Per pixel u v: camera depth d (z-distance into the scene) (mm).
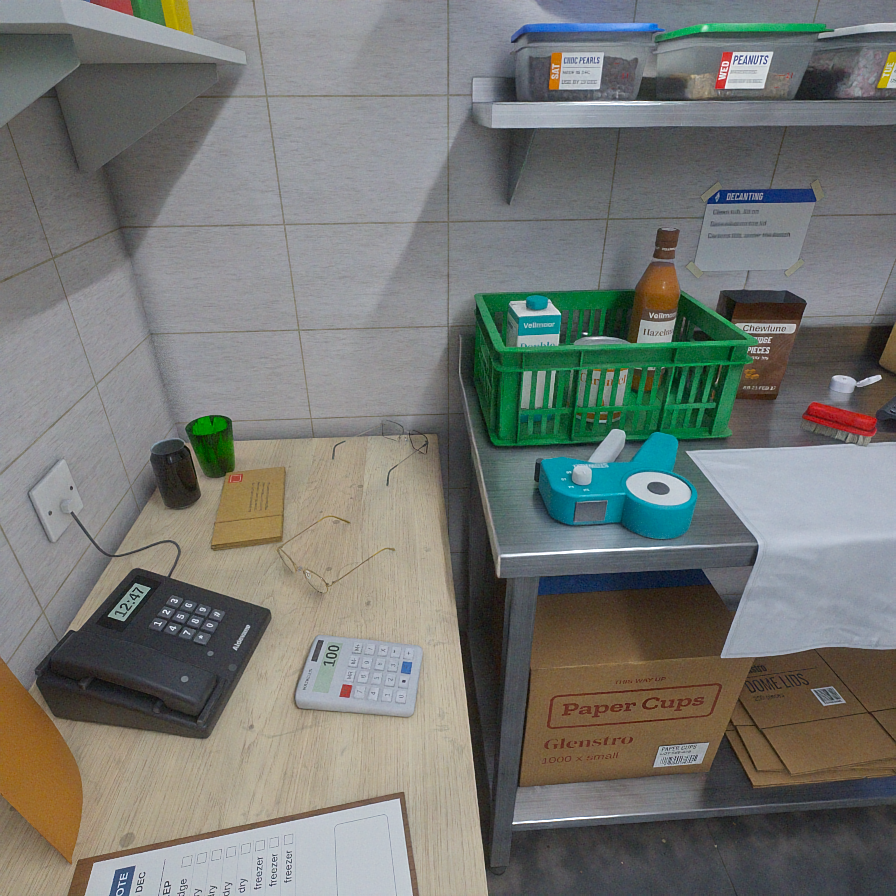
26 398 772
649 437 882
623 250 1124
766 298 1068
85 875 553
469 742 668
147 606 770
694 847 1253
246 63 916
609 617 1078
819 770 1172
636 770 1168
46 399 814
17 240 766
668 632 1047
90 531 912
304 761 650
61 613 831
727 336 937
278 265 1098
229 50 827
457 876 553
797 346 1215
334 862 560
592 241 1112
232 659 742
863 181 1087
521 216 1080
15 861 566
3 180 743
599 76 796
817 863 1226
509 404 904
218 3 893
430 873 555
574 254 1122
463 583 1546
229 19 904
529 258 1121
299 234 1072
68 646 666
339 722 691
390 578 899
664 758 1151
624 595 1125
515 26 932
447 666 758
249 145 994
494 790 1071
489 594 1573
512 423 922
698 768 1182
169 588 802
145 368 1122
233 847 572
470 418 1030
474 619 1501
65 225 875
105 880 548
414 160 1021
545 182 1053
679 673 1020
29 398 778
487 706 1324
